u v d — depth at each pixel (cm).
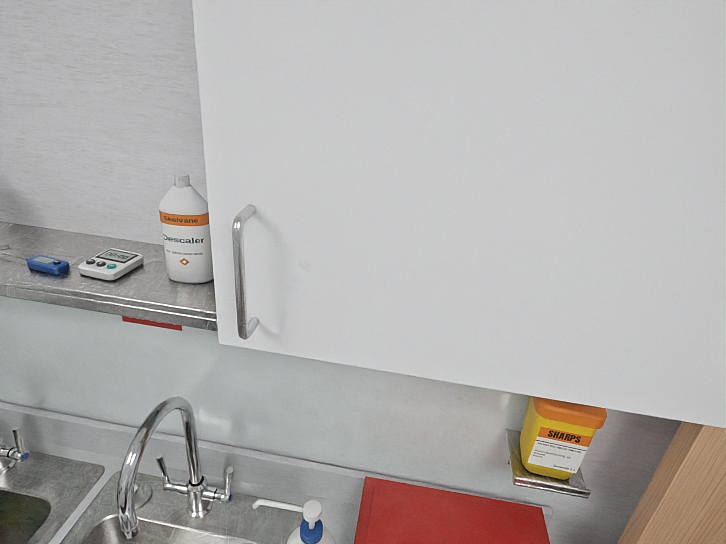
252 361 91.7
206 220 67.8
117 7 66.4
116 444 105.2
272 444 101.4
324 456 100.4
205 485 94.0
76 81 72.3
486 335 45.8
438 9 34.1
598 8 32.5
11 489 97.9
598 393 46.7
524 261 41.7
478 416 88.7
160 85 70.4
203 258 69.9
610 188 37.7
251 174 42.2
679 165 36.2
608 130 35.9
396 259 43.7
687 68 33.2
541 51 34.2
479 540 82.8
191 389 97.9
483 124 37.1
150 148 75.3
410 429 92.9
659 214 38.0
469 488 98.0
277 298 47.8
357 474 97.8
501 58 34.9
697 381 44.3
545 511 93.5
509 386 48.0
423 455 95.6
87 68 71.1
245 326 45.5
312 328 48.8
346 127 39.0
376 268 44.4
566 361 45.6
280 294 47.5
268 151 41.0
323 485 100.1
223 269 47.3
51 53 70.9
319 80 37.6
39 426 106.8
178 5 65.0
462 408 88.4
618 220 38.8
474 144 37.9
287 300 47.7
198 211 66.5
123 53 69.2
